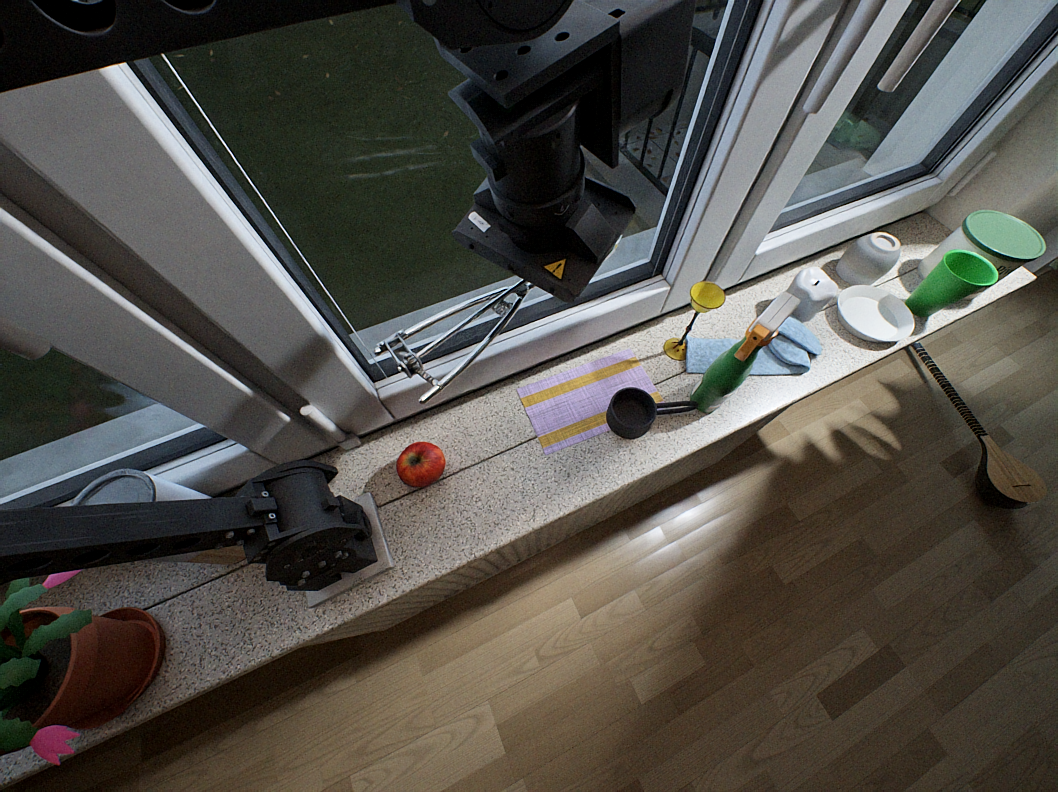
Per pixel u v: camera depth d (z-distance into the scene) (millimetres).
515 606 1239
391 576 513
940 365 1647
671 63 197
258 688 1141
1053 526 1326
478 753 1066
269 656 472
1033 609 1207
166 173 228
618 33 170
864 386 1603
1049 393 1575
